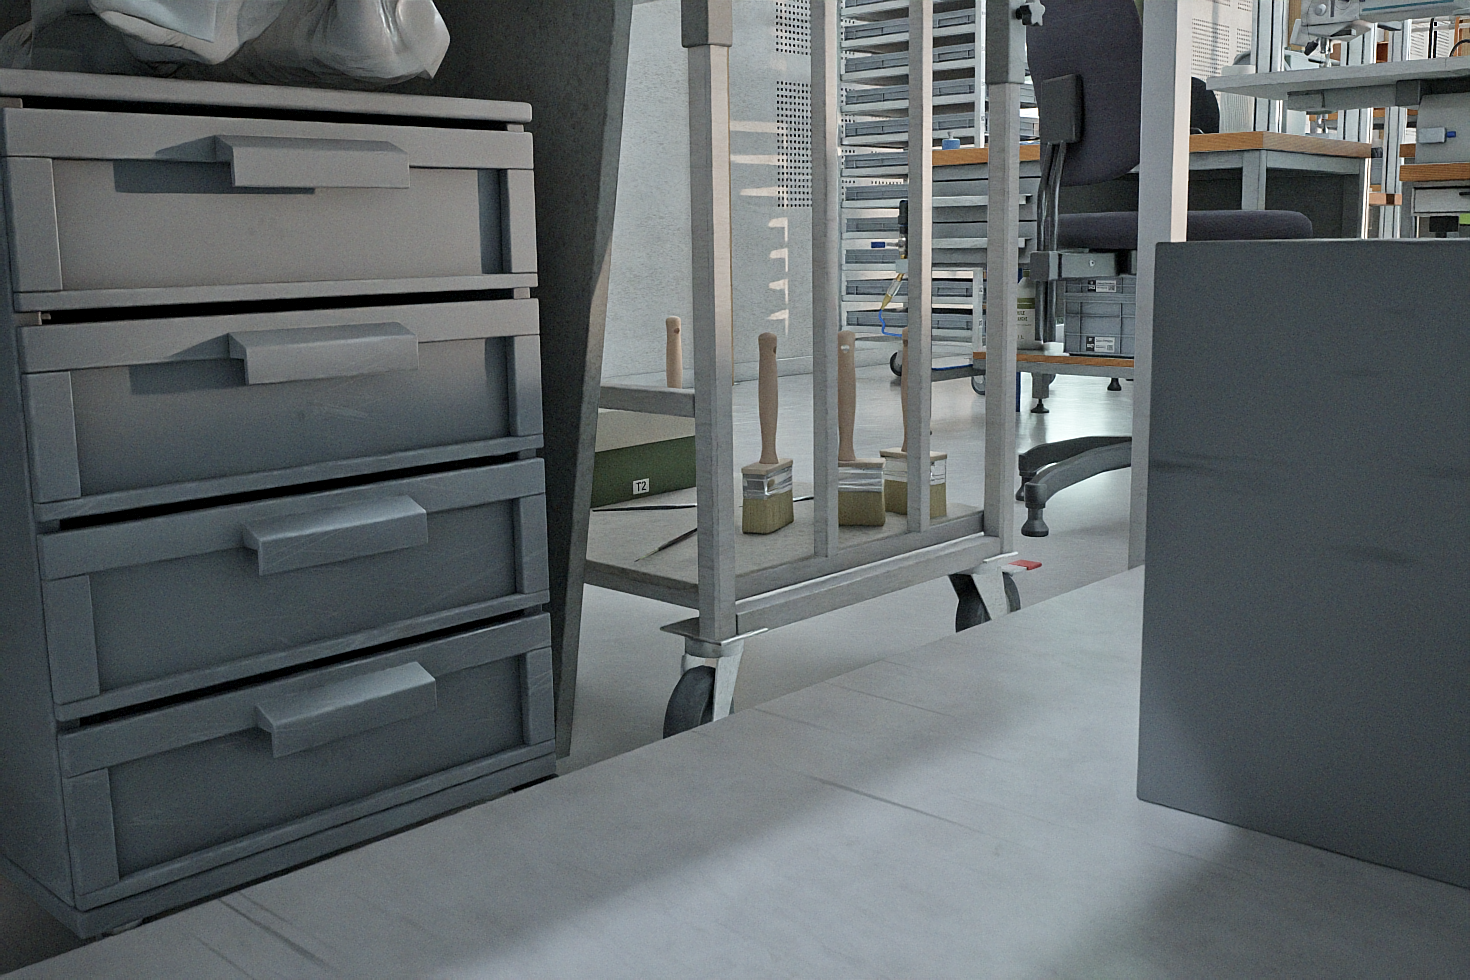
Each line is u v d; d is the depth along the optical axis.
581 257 1.271
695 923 0.674
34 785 0.974
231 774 1.035
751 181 5.503
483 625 1.256
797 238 5.733
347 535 1.042
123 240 0.937
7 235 0.883
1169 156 1.354
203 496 0.984
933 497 1.731
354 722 1.063
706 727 0.946
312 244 1.038
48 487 0.905
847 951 0.645
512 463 1.179
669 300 5.252
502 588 1.200
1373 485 0.697
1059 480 2.624
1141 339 1.399
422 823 1.364
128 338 0.933
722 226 1.351
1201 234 2.449
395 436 1.108
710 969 0.631
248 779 1.045
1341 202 3.730
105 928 0.964
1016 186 1.710
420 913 0.687
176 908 1.191
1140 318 1.397
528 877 0.725
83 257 0.919
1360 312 0.690
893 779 0.850
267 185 0.967
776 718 0.962
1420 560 0.686
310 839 1.075
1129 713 0.959
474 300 1.212
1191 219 2.444
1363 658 0.711
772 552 1.561
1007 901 0.691
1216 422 0.749
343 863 0.744
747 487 1.655
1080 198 3.754
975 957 0.637
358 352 1.033
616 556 1.554
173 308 1.397
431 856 0.752
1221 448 0.749
